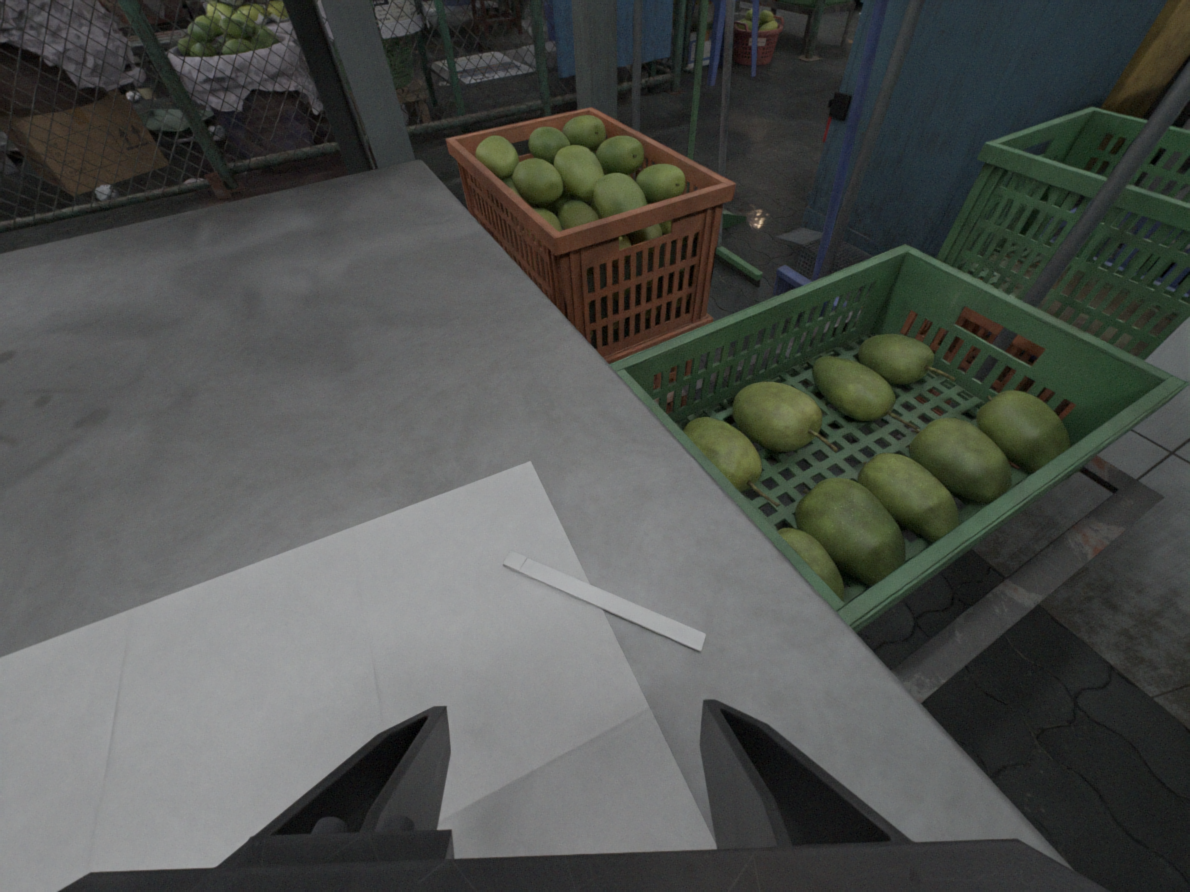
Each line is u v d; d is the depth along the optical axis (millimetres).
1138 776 786
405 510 201
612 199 871
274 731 150
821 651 161
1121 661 876
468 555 187
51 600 180
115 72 2208
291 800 139
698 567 182
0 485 216
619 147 989
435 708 116
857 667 158
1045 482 464
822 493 556
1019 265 1181
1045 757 805
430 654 163
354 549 190
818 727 147
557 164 977
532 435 226
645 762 142
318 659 163
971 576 1009
